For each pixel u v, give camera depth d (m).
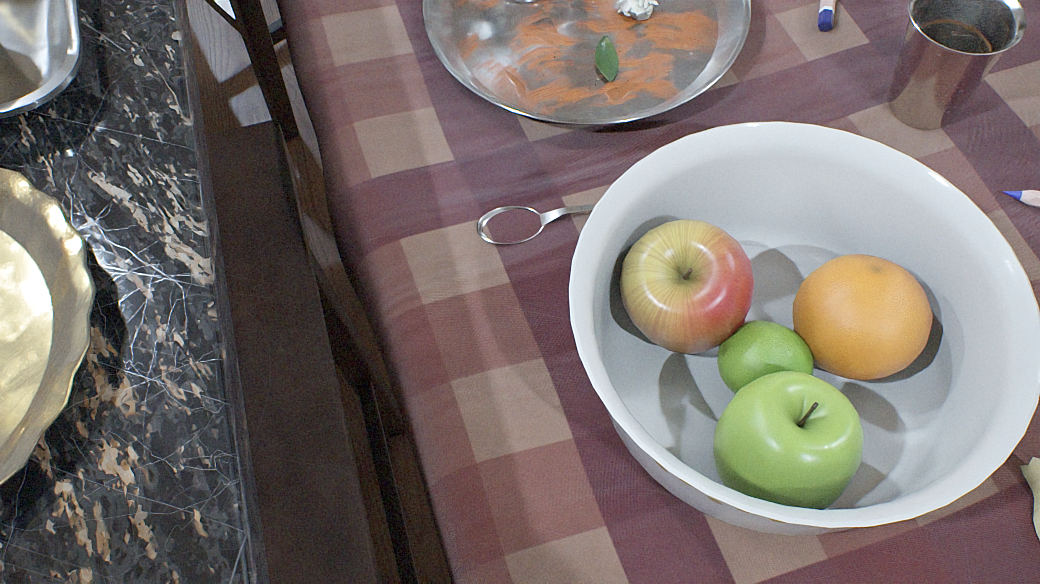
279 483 0.681
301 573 0.640
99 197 0.443
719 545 0.517
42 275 0.418
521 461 0.540
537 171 0.648
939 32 0.653
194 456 0.376
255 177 0.818
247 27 1.427
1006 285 0.497
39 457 0.377
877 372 0.525
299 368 0.733
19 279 0.417
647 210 0.549
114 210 0.439
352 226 0.632
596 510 0.526
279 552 0.650
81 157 0.456
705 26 0.718
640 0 0.716
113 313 0.411
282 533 0.658
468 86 0.665
